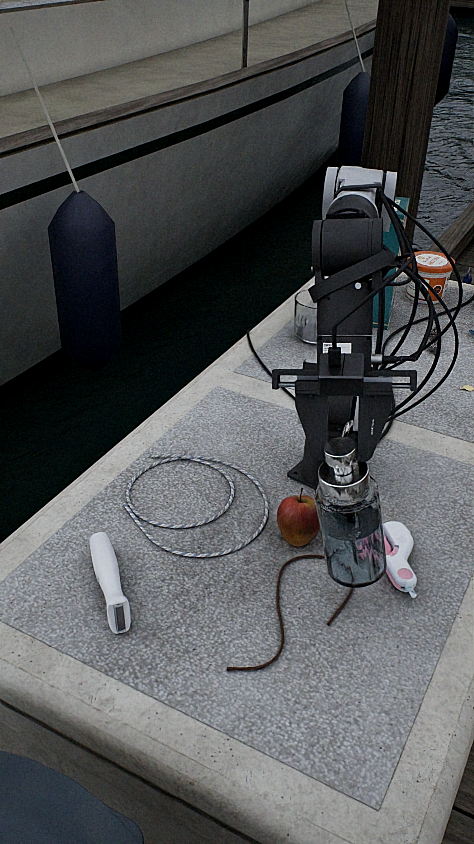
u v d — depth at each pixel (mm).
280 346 1465
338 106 4480
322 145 4814
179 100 2740
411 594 925
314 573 967
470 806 1333
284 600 928
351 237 762
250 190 3975
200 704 804
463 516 1067
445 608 925
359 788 732
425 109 2777
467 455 1189
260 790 729
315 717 795
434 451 1196
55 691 815
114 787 877
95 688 818
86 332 2401
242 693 817
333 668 847
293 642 875
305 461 1104
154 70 3180
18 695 828
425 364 1423
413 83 2705
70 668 839
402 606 925
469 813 1324
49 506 1064
